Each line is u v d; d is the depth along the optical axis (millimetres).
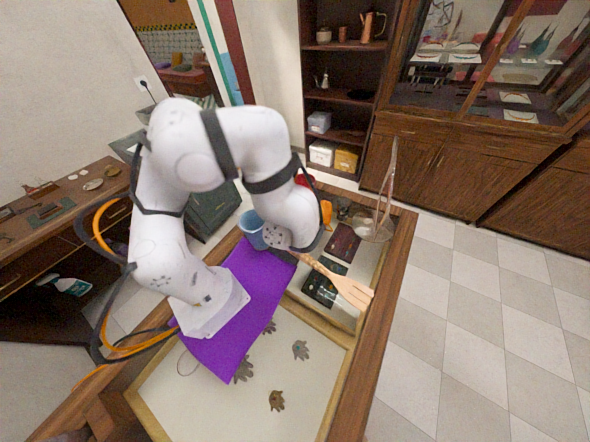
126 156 1189
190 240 1745
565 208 1182
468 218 1568
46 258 863
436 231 1615
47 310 1167
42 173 1054
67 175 1128
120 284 250
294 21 1570
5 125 906
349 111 1835
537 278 1309
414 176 1555
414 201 1726
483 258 1430
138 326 461
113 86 1167
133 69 1216
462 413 928
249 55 1901
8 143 931
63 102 1028
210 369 395
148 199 317
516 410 921
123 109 1244
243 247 587
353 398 353
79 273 1337
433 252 1492
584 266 1339
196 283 338
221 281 430
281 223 313
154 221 308
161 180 306
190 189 211
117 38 1110
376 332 418
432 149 1348
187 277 313
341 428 329
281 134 224
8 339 858
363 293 464
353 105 1777
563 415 900
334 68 1645
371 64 1491
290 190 296
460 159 1297
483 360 1050
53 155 1064
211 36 2917
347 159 1966
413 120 1275
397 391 995
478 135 1160
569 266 1346
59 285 1168
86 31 1008
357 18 1349
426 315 1213
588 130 950
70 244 916
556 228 1283
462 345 1100
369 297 454
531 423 891
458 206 1537
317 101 1934
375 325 426
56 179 1106
